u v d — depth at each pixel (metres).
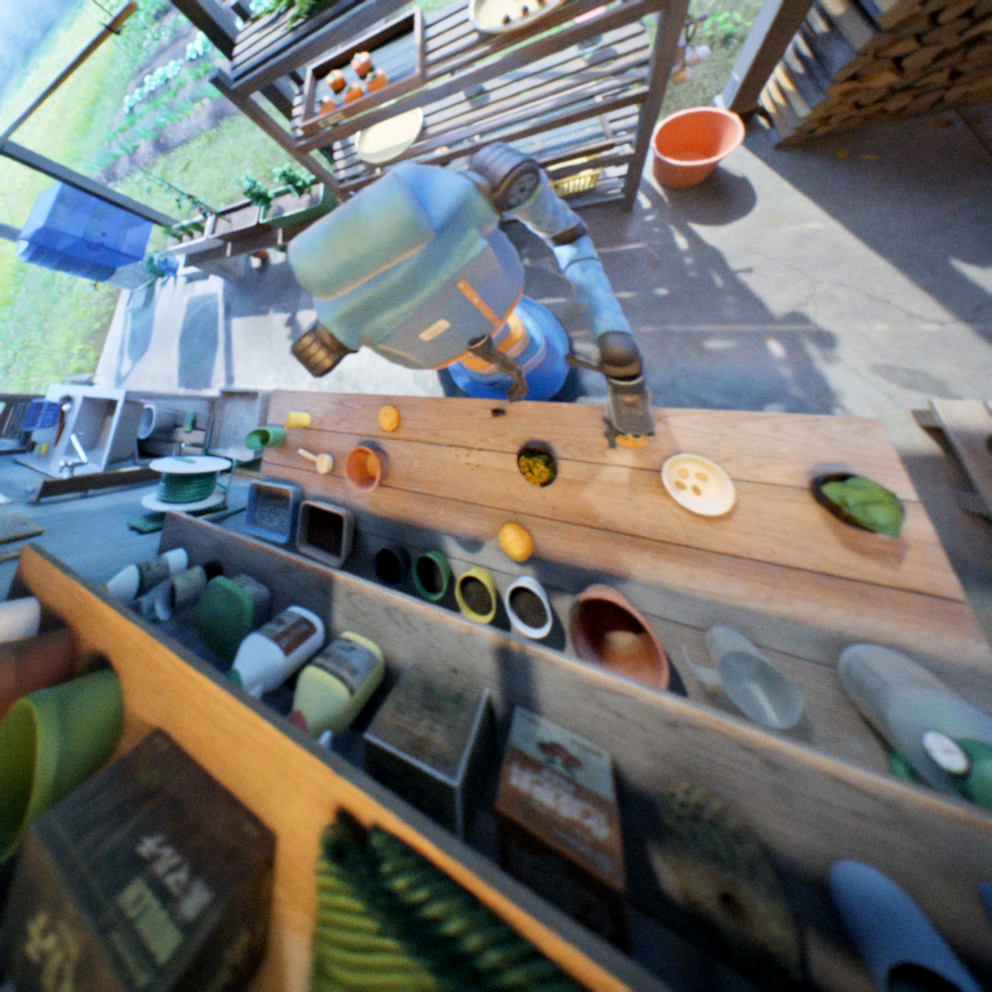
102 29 1.228
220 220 2.550
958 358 1.063
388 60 1.243
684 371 1.375
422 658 0.560
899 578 0.581
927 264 1.154
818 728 0.574
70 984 0.252
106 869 0.293
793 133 1.374
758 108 1.474
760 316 1.316
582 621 0.723
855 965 0.318
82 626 0.549
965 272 1.109
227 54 1.381
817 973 0.325
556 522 0.833
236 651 0.636
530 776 0.394
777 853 0.354
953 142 1.213
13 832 0.385
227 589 0.689
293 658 0.578
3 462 2.314
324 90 1.395
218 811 0.337
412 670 0.540
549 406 0.919
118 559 1.116
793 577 0.635
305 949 0.286
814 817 0.350
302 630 0.623
